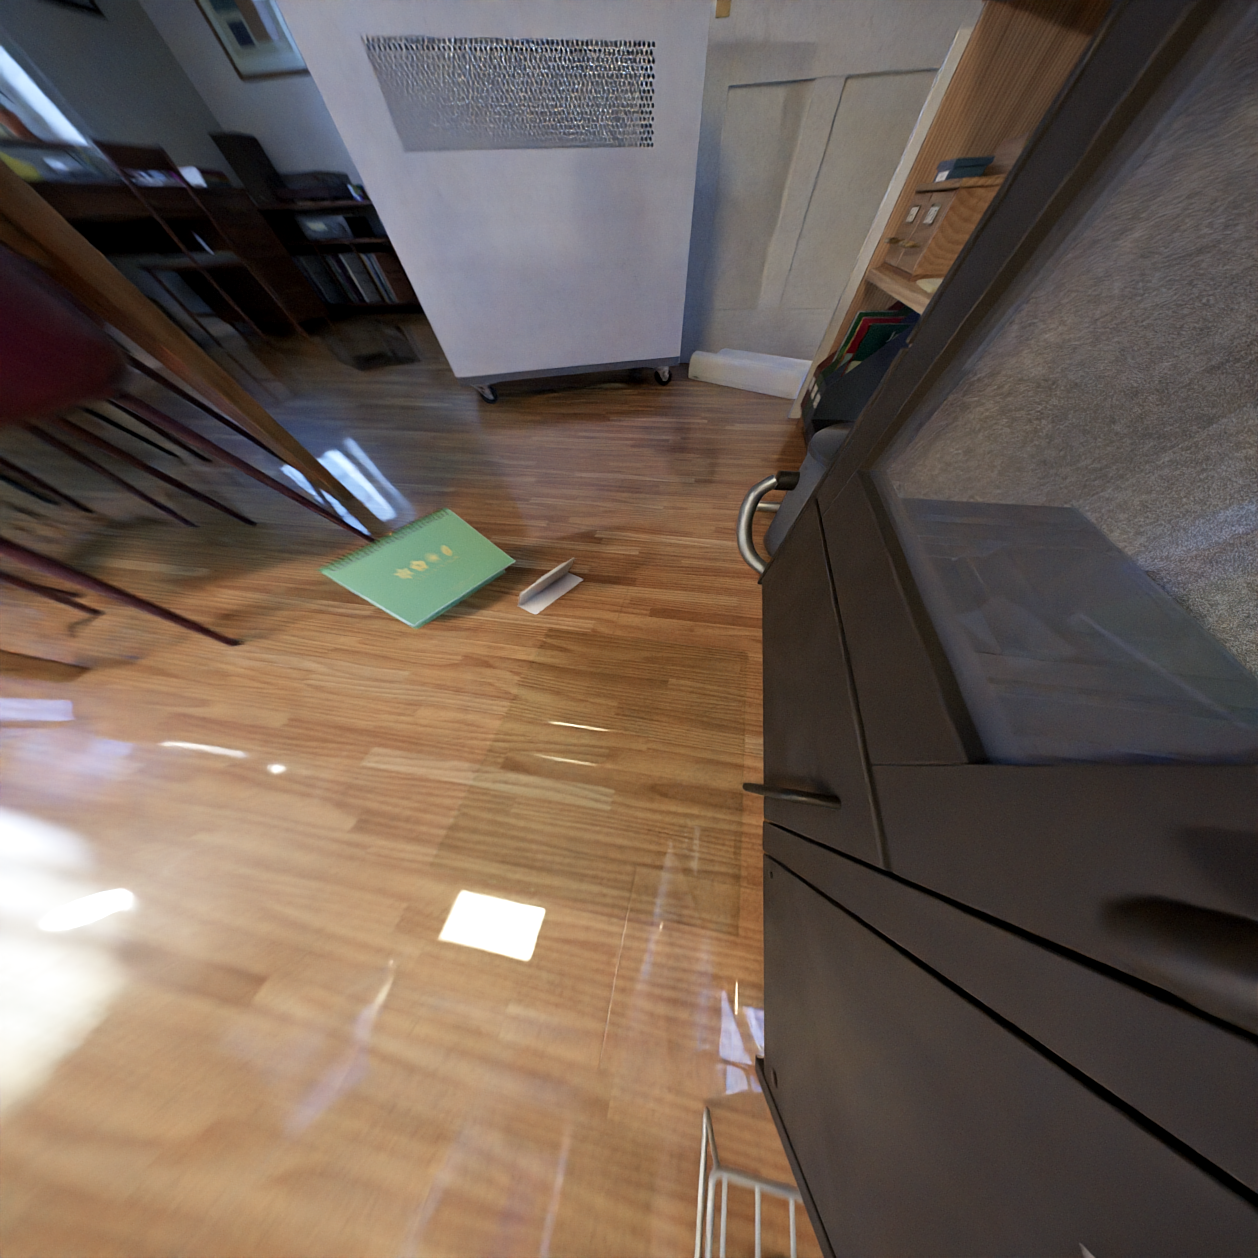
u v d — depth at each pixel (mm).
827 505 381
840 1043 195
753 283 1435
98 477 1112
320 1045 327
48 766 507
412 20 705
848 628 281
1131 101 146
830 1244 174
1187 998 58
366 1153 288
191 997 350
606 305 1203
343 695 570
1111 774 105
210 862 424
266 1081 314
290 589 741
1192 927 58
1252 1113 73
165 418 516
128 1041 332
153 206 1668
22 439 1342
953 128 643
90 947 377
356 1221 269
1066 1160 98
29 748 526
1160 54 137
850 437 360
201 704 567
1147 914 63
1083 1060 99
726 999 339
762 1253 256
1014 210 194
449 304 1110
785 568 490
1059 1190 98
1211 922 58
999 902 129
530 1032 329
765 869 345
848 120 1058
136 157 1593
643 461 1078
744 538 694
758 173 1176
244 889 406
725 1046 320
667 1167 280
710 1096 302
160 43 2047
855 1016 188
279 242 2263
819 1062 208
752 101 1054
